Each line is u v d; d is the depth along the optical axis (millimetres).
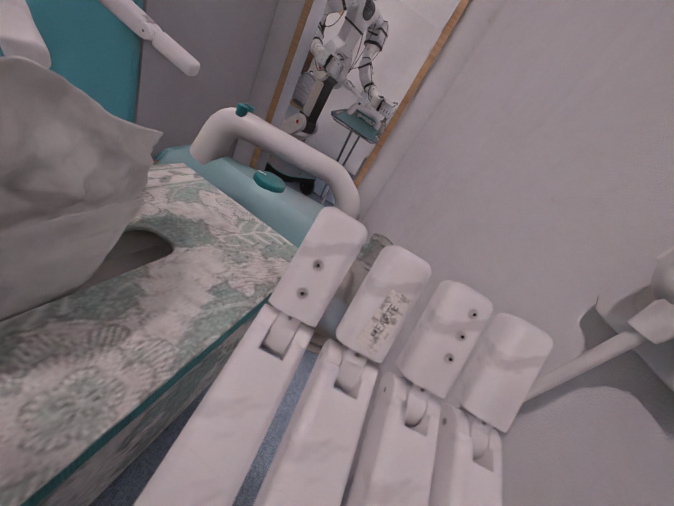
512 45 511
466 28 813
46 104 94
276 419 193
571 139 234
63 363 95
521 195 257
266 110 1007
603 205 176
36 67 83
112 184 131
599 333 141
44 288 101
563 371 118
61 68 524
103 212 97
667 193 146
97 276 154
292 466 52
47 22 487
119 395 96
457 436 68
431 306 74
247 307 152
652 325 98
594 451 120
